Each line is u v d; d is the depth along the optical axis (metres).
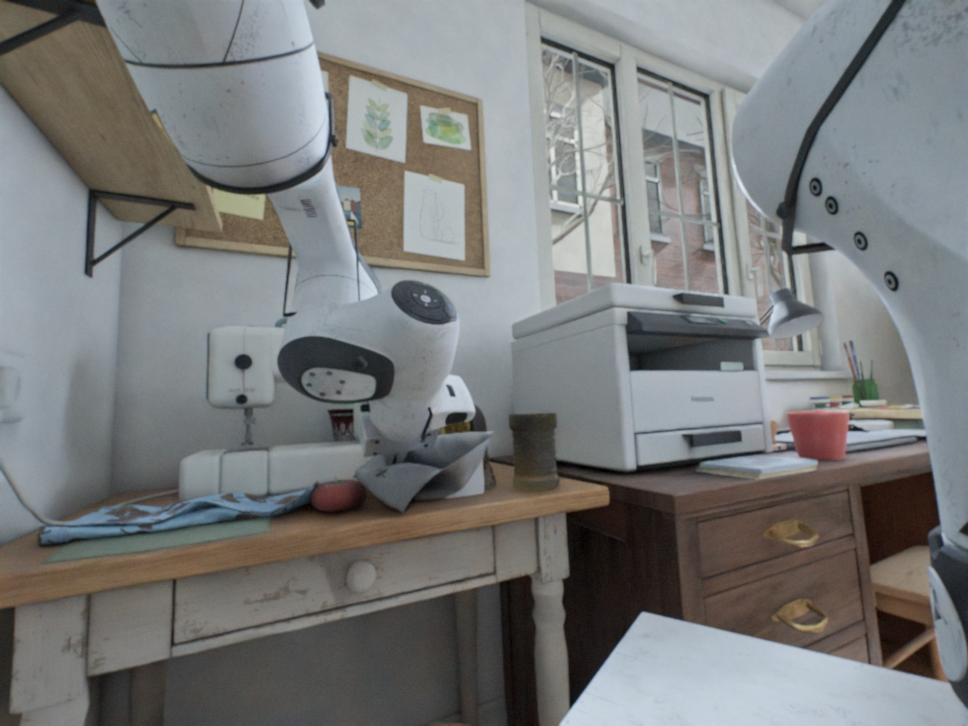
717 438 0.844
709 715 0.268
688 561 0.635
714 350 1.059
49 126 0.574
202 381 0.914
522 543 0.676
